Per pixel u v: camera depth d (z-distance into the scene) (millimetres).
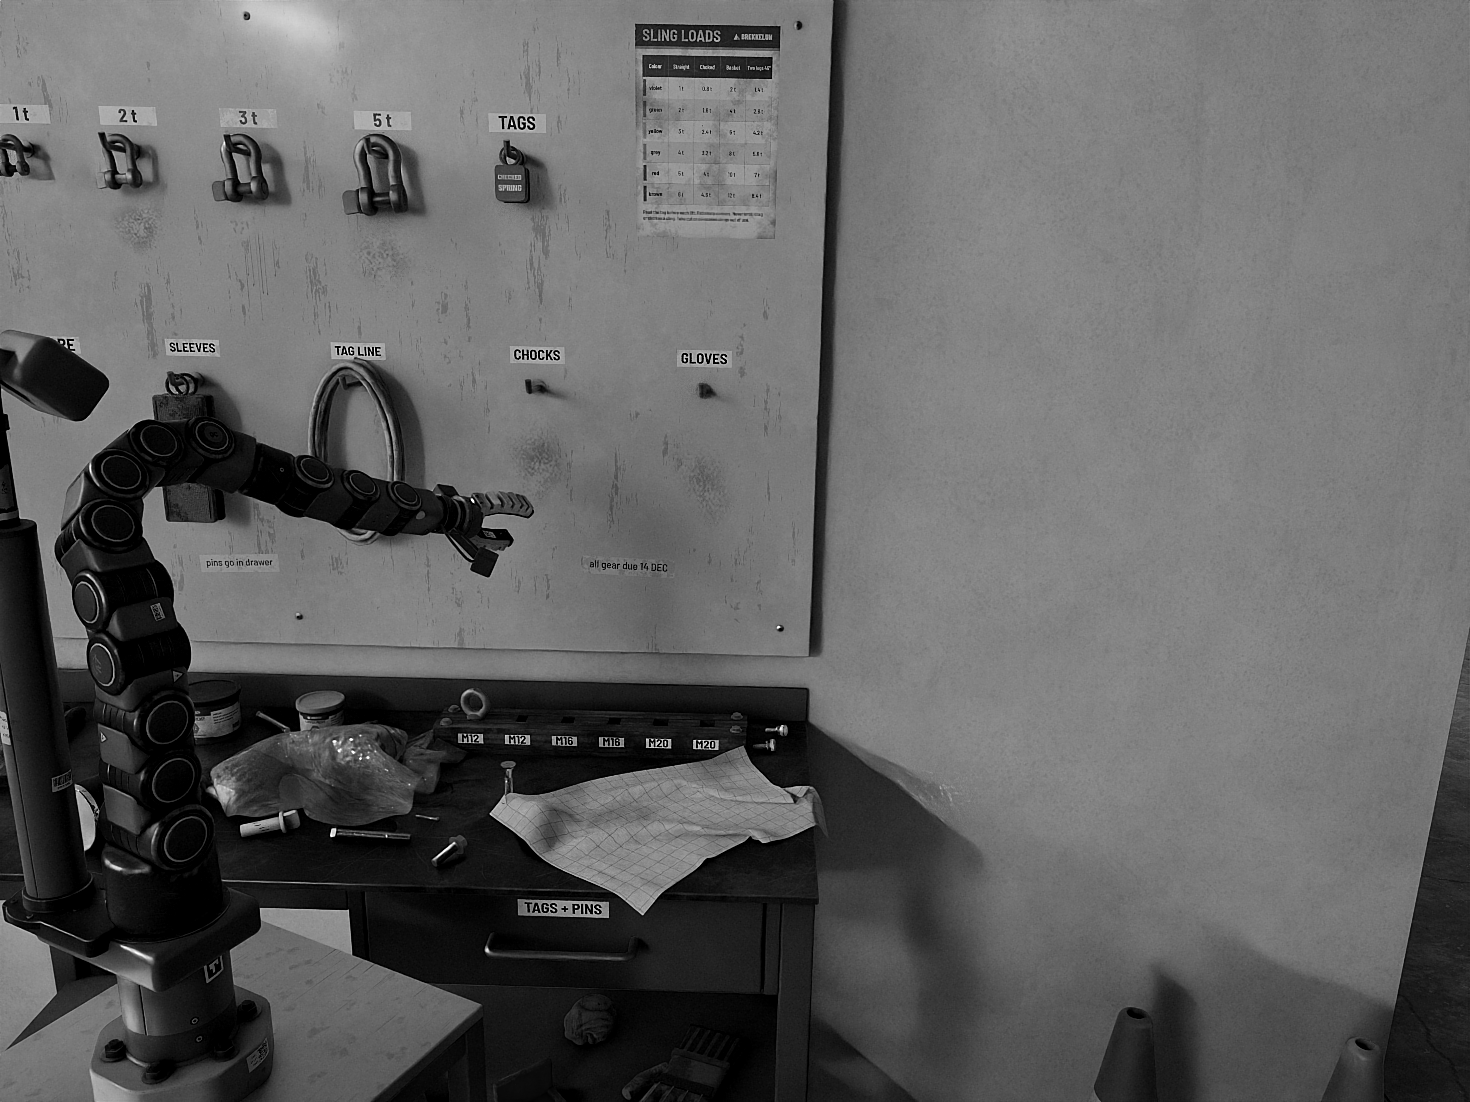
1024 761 2085
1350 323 1869
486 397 1885
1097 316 1875
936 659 2037
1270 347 1882
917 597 2007
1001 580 1996
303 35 1745
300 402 1893
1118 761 2082
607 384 1875
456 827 1688
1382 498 1944
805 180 1785
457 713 1957
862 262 1860
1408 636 2008
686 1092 1903
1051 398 1911
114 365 1884
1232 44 1763
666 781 1782
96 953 1090
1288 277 1852
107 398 1898
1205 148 1803
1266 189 1817
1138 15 1755
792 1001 1604
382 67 1755
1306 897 2146
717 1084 1935
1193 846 2123
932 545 1982
